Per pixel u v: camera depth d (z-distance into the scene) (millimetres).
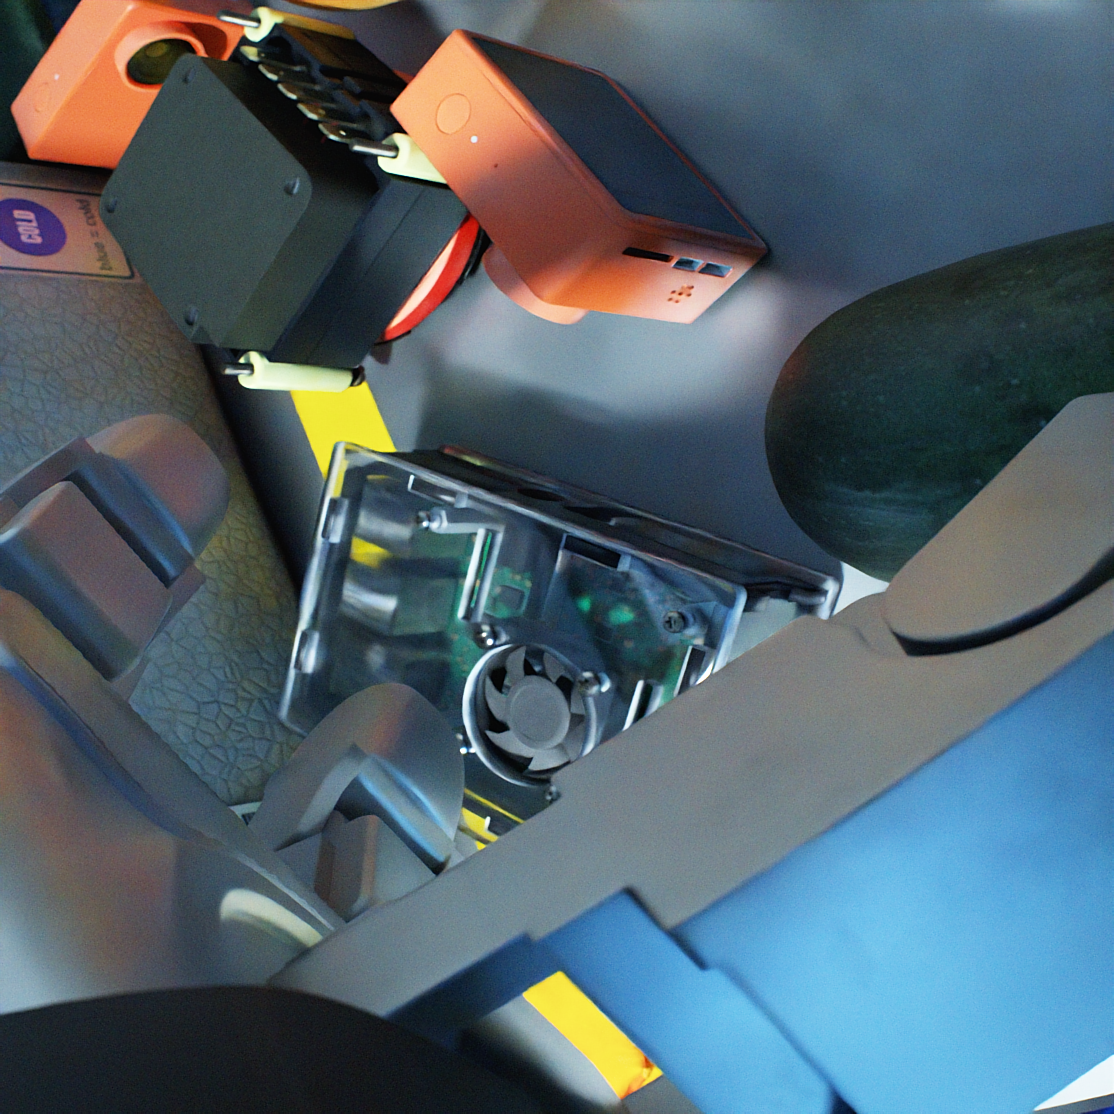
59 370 318
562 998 272
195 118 272
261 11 276
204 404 343
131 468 173
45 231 337
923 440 171
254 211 260
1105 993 68
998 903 65
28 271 327
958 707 64
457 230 277
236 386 348
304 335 278
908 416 172
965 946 65
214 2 323
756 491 248
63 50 323
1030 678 63
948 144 218
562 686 244
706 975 68
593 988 67
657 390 261
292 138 259
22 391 308
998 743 62
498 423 289
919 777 62
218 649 305
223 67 274
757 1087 71
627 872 67
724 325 250
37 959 59
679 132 254
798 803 65
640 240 218
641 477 265
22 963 59
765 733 72
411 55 300
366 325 285
